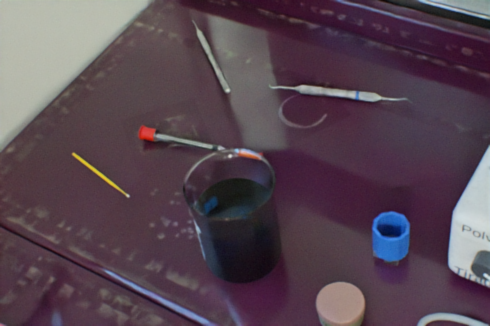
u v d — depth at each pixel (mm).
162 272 812
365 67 977
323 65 988
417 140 890
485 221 689
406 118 913
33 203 894
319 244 813
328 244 811
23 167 933
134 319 780
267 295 780
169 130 945
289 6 1050
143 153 925
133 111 973
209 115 954
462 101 921
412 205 831
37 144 955
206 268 809
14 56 947
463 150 872
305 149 900
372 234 813
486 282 735
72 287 813
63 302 802
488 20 937
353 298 740
